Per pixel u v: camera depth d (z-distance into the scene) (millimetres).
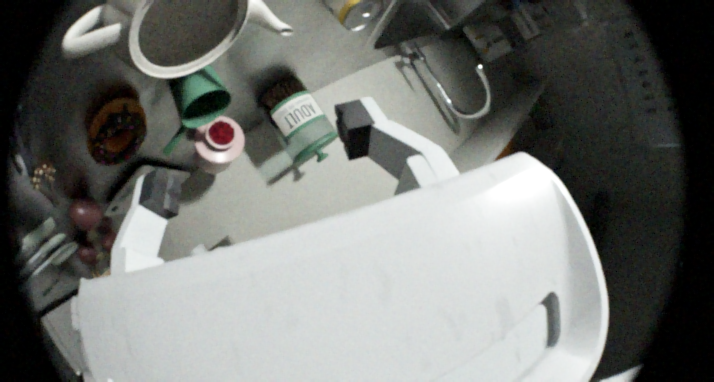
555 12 399
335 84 596
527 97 664
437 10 549
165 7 76
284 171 561
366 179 629
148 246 56
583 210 879
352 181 617
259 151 539
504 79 878
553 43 561
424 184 51
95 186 157
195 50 129
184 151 350
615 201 562
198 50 130
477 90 788
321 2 213
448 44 742
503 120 640
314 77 475
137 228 50
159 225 62
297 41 284
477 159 520
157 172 58
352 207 618
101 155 116
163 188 62
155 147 252
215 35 132
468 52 784
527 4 355
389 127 62
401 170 69
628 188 421
